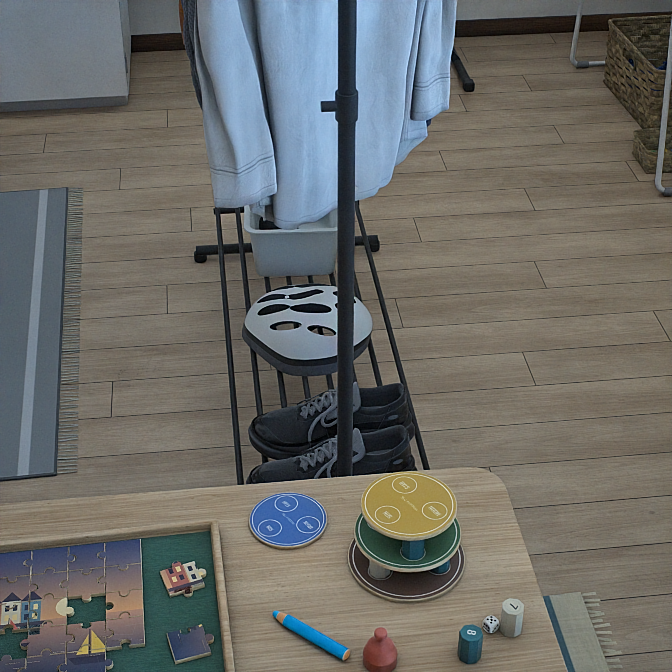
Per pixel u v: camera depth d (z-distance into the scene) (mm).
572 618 2178
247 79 1651
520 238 3234
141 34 4206
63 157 3603
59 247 3186
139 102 3906
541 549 2322
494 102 3906
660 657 2113
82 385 2727
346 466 2039
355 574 1631
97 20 3671
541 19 4334
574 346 2846
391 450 2174
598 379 2745
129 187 3457
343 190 1742
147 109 3864
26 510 1737
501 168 3548
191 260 3146
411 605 1595
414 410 2657
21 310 2954
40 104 3852
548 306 2979
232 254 3170
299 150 1766
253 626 1567
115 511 1736
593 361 2799
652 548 2323
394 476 1644
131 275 3089
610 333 2888
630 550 2319
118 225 3288
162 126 3767
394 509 1593
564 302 2992
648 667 2096
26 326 2900
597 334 2885
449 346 2846
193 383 2733
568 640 2137
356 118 1682
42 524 1715
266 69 1671
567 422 2624
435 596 1602
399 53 1822
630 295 3017
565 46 4274
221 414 2646
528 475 2489
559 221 3305
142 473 2494
